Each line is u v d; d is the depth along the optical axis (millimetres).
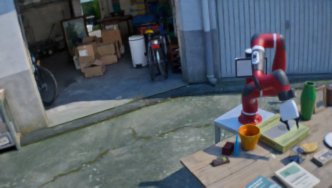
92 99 4552
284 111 1415
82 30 7725
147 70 5634
